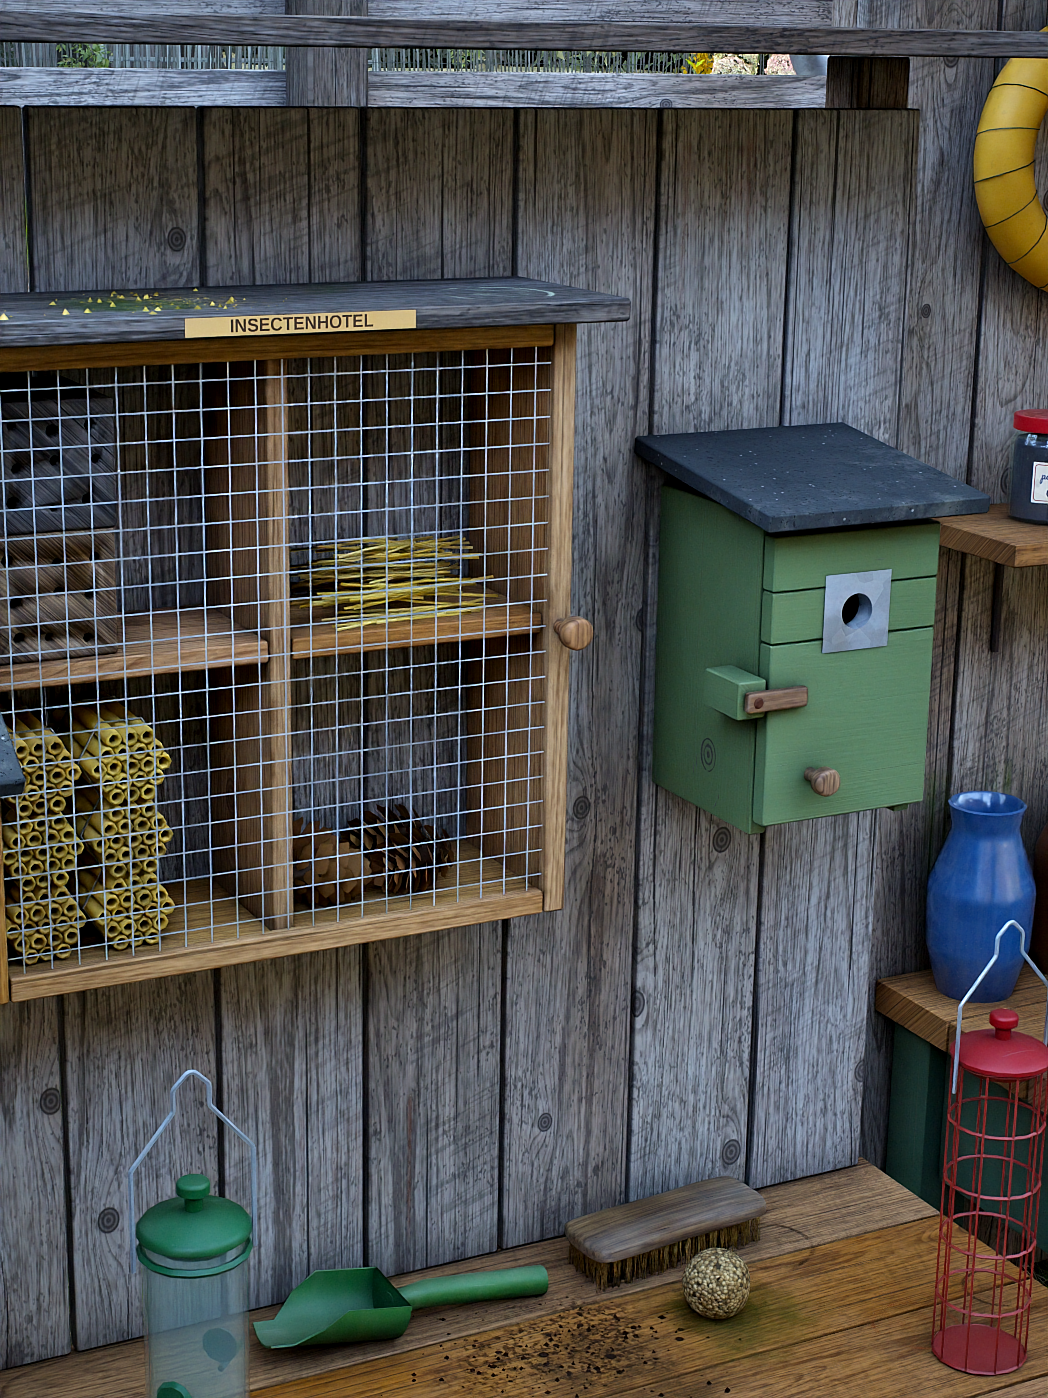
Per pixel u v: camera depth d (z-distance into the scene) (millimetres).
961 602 2313
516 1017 1934
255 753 1659
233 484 1639
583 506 1844
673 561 1865
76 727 1631
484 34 1511
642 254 1813
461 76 2629
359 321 1532
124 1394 1768
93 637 1557
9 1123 1746
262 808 1659
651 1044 2005
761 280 1868
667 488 1861
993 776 2384
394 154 1698
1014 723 2380
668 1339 1856
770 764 1779
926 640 1819
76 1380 1786
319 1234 1897
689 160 1812
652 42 1568
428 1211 1941
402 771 1827
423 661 1812
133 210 1620
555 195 1766
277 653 1614
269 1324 1829
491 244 1752
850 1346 1851
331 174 1680
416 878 1744
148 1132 1802
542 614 1706
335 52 2481
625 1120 2012
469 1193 1956
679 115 1798
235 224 1656
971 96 2168
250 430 1598
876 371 1941
